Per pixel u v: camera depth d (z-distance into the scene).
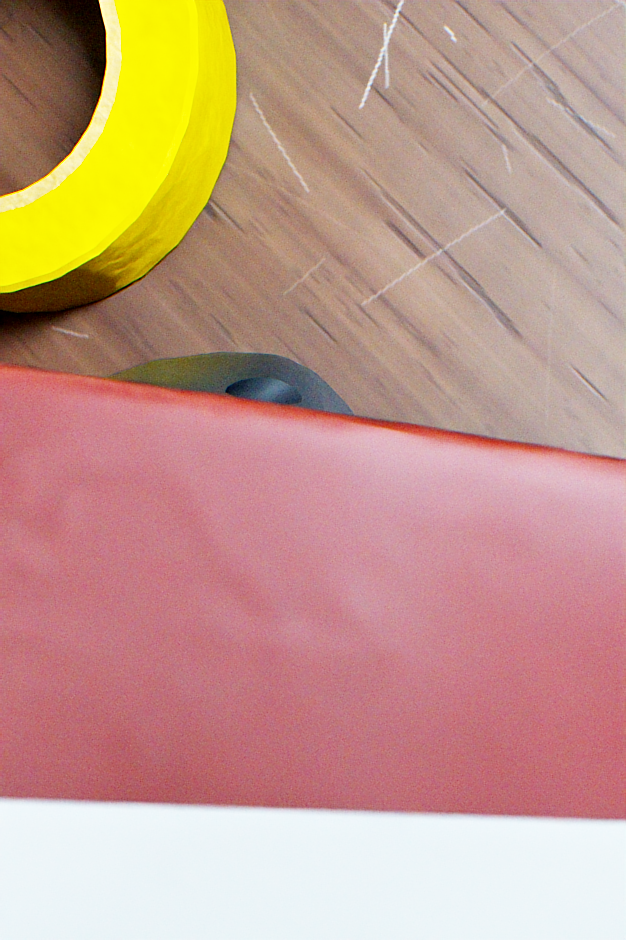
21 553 0.088
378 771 0.089
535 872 0.050
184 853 0.050
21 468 0.087
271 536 0.087
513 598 0.087
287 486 0.087
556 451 0.086
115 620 0.088
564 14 0.217
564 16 0.217
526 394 0.225
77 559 0.088
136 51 0.211
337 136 0.226
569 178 0.220
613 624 0.087
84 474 0.087
